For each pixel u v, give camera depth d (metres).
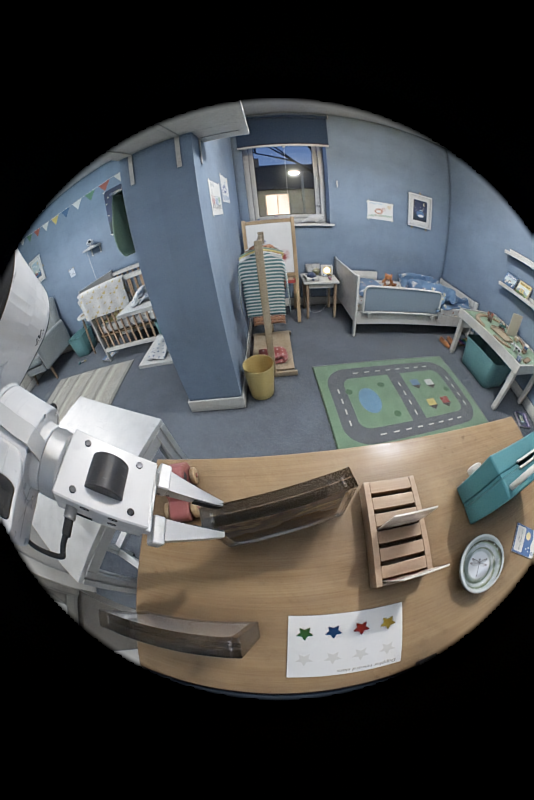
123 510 0.139
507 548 0.187
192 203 0.676
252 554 0.270
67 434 0.134
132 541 0.916
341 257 2.161
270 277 1.271
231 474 0.362
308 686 0.115
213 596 0.225
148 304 1.056
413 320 1.891
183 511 0.290
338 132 1.078
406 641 0.145
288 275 1.979
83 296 1.556
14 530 0.057
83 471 0.132
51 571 0.438
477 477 0.241
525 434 1.081
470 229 1.383
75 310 2.229
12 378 0.103
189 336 1.147
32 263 1.470
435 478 0.315
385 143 1.090
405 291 1.663
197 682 0.112
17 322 0.081
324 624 0.190
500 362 1.442
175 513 0.288
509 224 0.819
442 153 0.950
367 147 1.179
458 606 0.157
